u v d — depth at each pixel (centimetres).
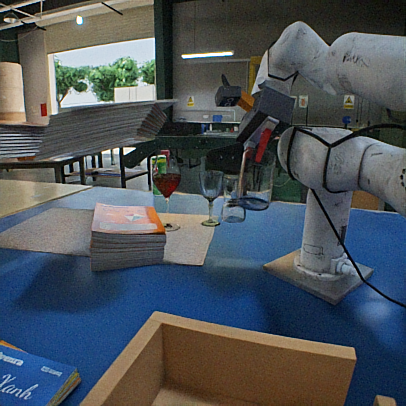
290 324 48.1
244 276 64.3
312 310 51.7
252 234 89.0
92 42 803.6
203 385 33.2
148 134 55.5
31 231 87.8
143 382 28.7
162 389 33.3
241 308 52.8
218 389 32.6
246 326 47.8
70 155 50.4
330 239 58.3
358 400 33.0
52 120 42.3
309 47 48.1
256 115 49.2
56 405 31.0
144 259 67.5
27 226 92.2
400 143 317.1
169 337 32.6
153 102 42.7
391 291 56.8
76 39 816.0
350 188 45.7
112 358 40.1
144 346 28.5
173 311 51.8
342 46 36.4
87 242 80.5
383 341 42.8
